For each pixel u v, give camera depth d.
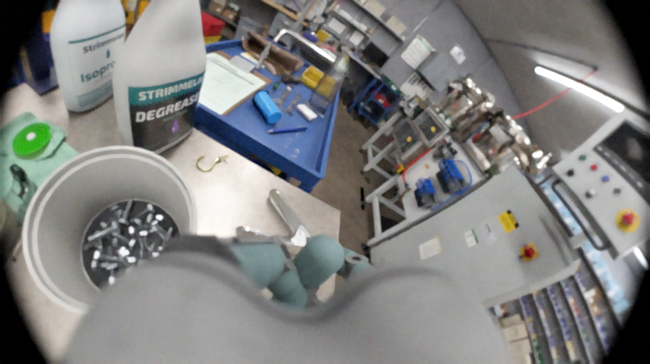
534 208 0.590
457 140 1.222
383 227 1.869
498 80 2.966
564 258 0.393
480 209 0.853
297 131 0.502
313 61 1.668
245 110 0.424
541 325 2.011
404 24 2.719
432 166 1.337
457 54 2.867
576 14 0.568
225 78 0.445
